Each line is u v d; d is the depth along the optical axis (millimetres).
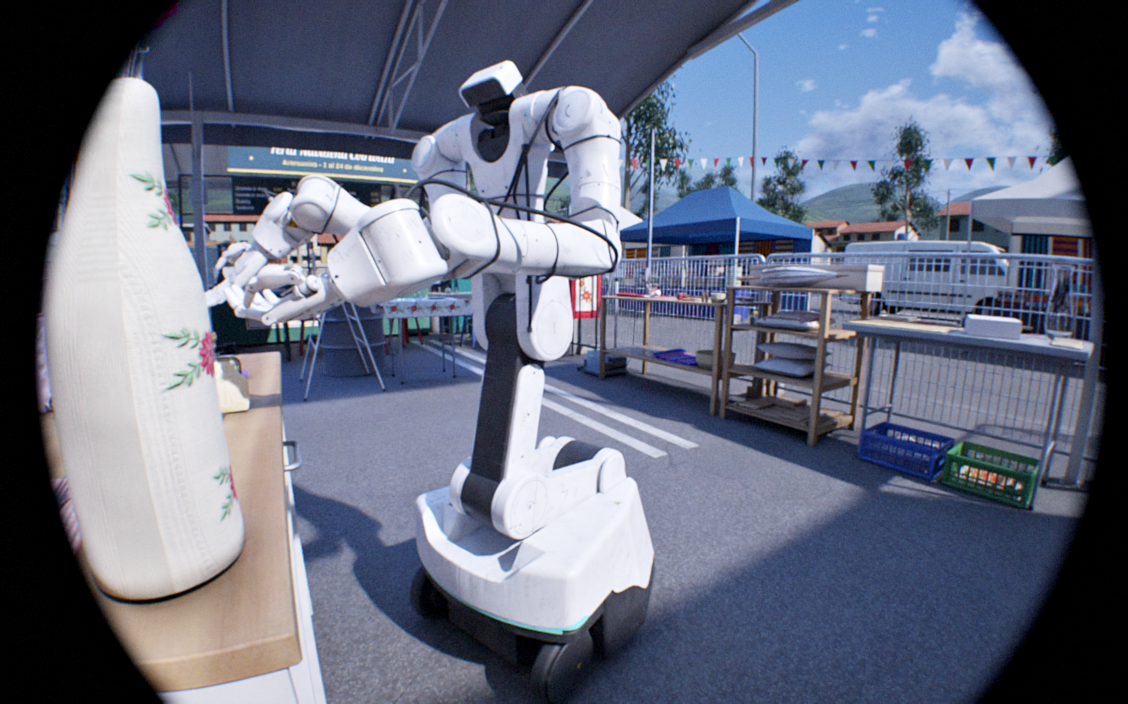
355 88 3744
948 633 1144
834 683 1032
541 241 676
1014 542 1545
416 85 3865
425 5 3026
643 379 4451
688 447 2671
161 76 2947
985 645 1062
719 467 2390
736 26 3440
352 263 519
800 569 1514
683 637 1225
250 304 523
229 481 284
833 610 1300
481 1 3063
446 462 2427
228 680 215
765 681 1059
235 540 280
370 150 4495
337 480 2175
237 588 264
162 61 2804
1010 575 1351
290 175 7908
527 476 1055
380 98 3952
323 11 2853
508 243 623
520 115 918
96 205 206
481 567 1030
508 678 1084
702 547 1667
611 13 3376
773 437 2842
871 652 1120
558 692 975
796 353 2821
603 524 1117
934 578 1404
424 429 2946
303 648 596
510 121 937
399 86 3841
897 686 993
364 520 1820
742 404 3115
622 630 1126
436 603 1239
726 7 3425
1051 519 1658
